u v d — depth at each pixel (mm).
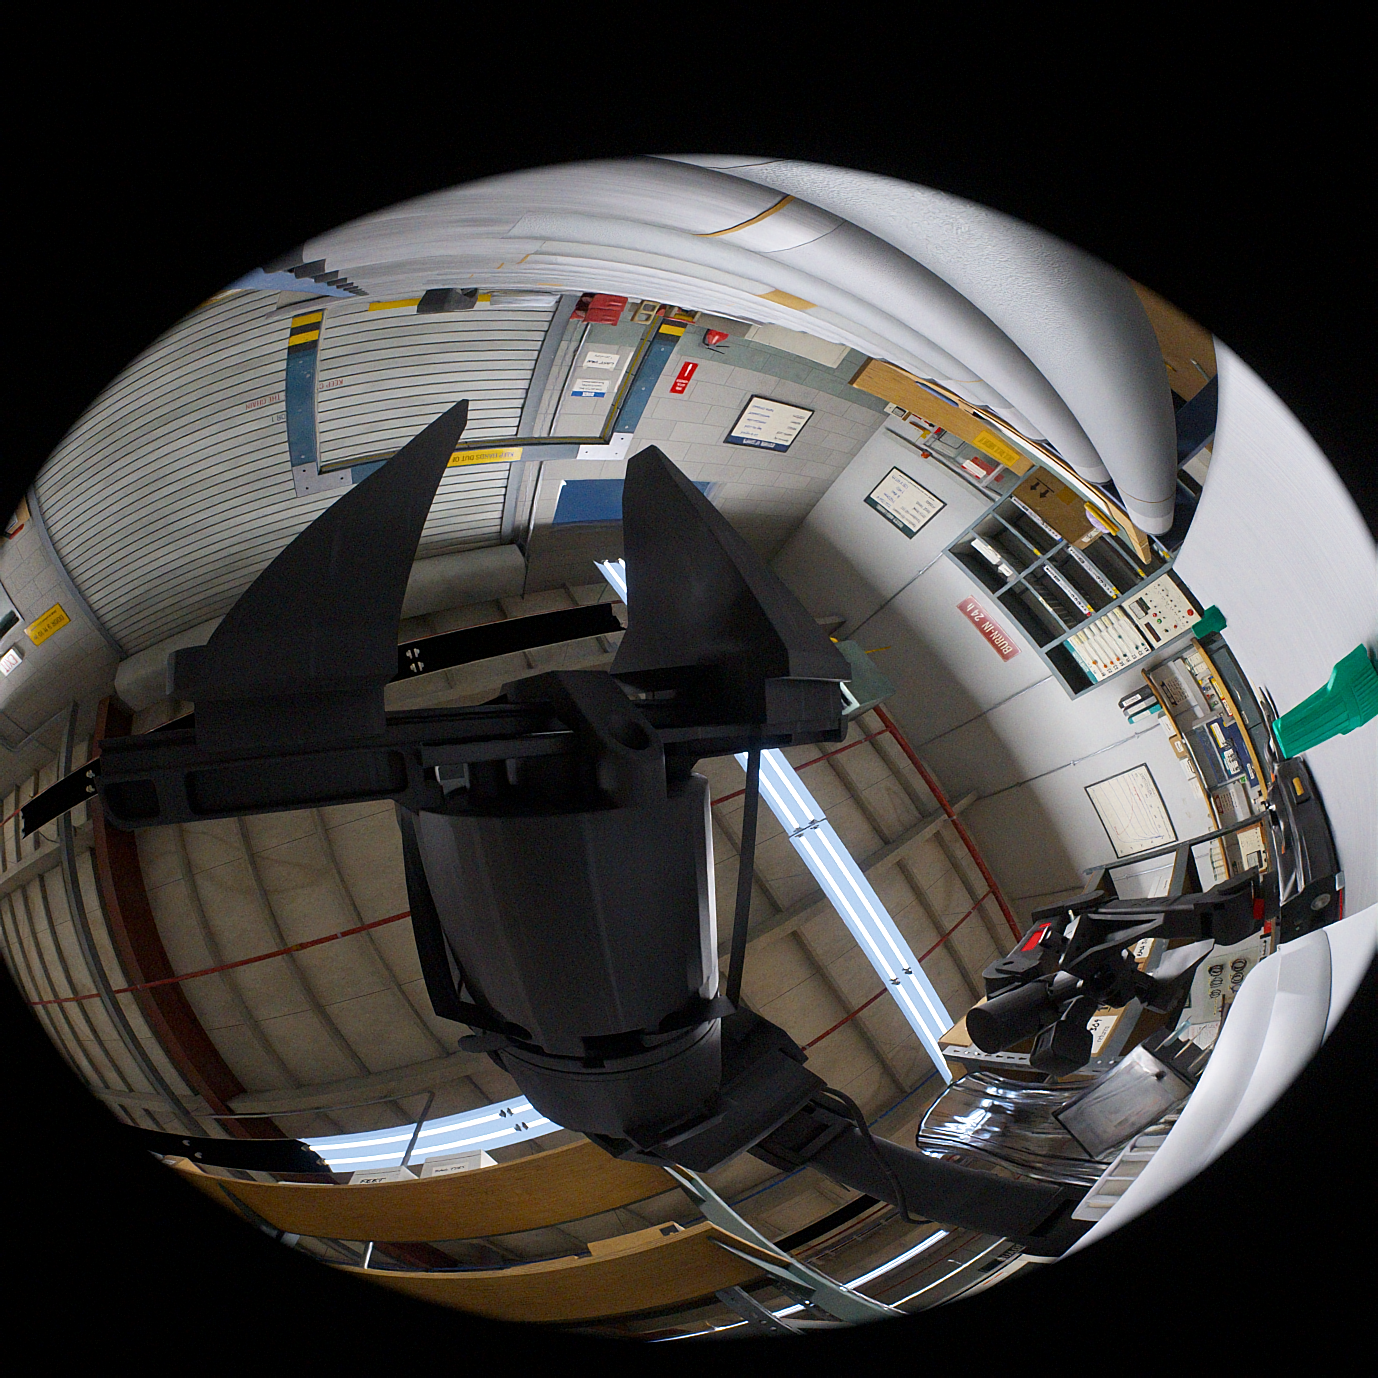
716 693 98
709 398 2139
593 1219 1236
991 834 3784
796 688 95
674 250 55
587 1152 474
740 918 83
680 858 71
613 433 984
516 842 59
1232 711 1235
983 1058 733
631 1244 359
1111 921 210
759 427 2555
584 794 73
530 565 3264
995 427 492
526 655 3242
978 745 3636
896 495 3149
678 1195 1544
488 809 64
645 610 108
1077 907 441
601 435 1020
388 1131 924
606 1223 1226
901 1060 2587
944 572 3212
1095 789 2739
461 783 93
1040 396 107
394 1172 341
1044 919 476
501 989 64
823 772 3688
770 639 85
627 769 63
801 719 96
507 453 909
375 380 1053
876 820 3532
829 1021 2641
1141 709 2129
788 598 92
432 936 77
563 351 1409
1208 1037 1269
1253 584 53
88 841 1101
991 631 3109
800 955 2851
